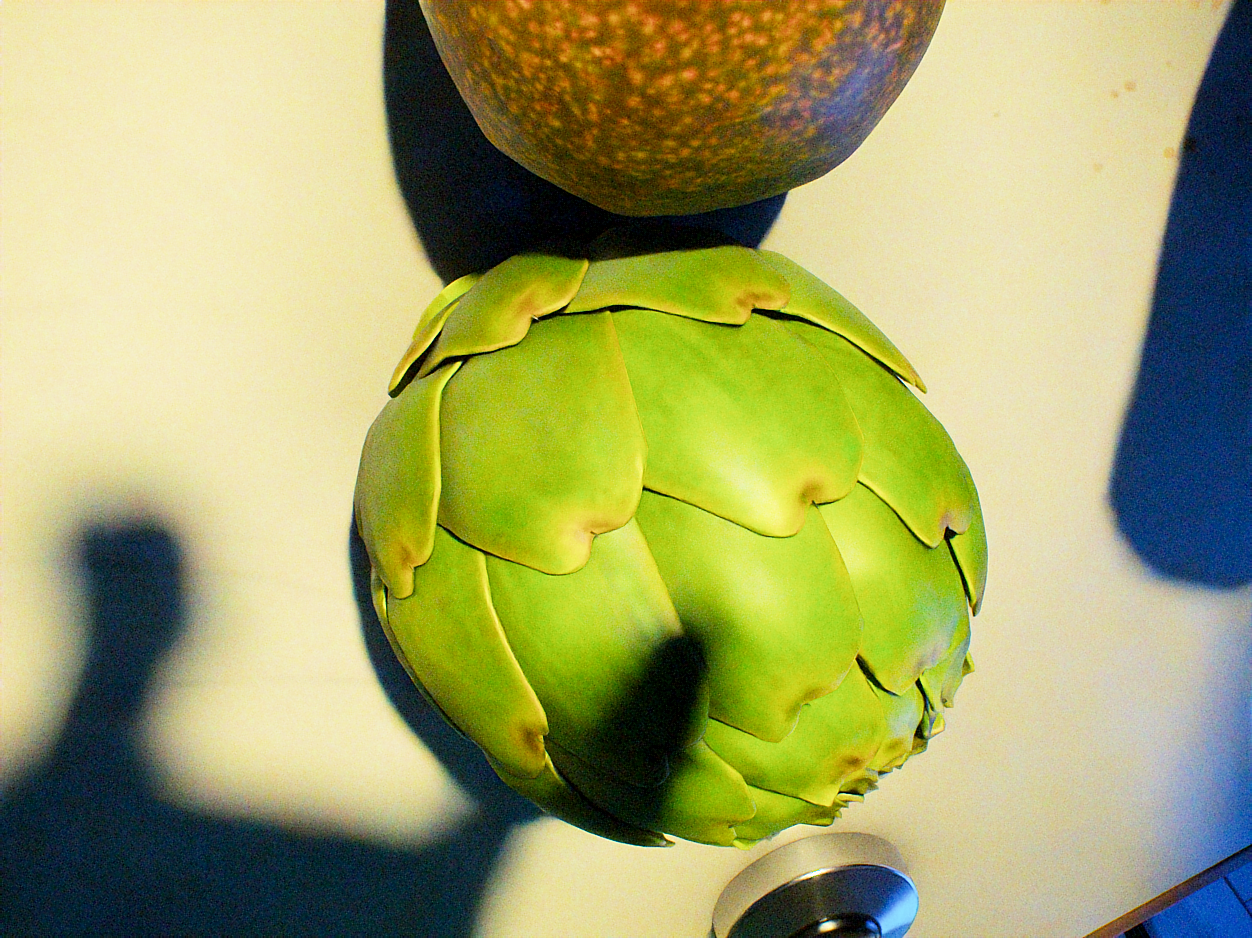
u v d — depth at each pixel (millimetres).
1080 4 256
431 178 247
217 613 297
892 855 402
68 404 258
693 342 201
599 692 196
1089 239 290
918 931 443
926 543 204
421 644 214
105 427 263
